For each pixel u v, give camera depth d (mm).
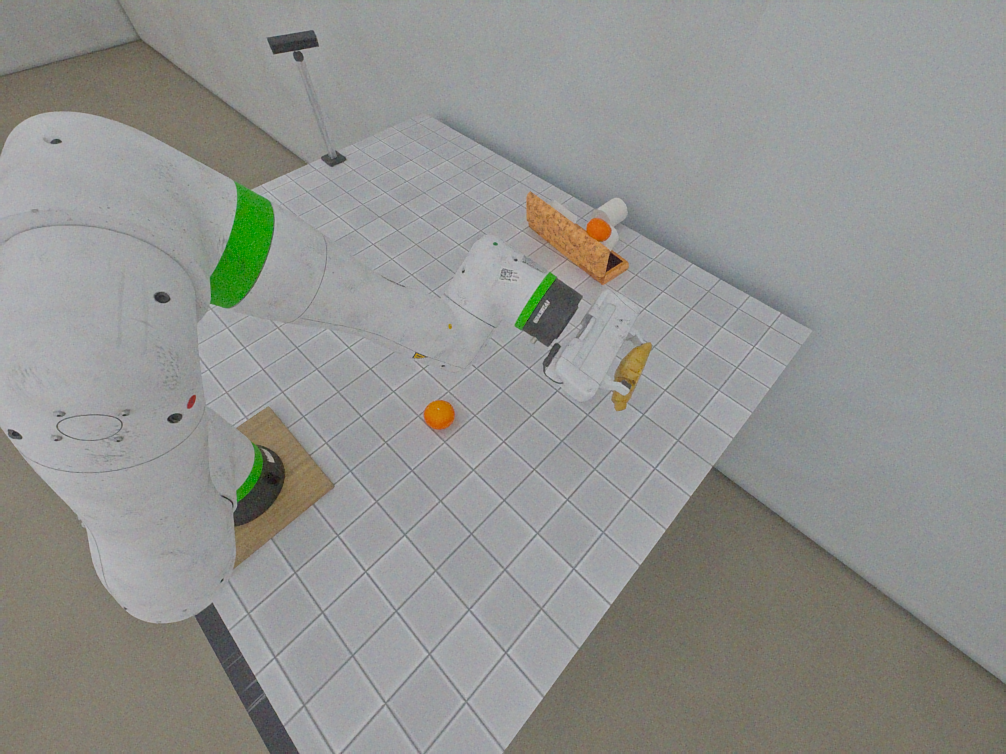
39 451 252
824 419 1235
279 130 2879
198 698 1311
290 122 2664
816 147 859
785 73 823
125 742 1253
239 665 654
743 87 884
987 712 1324
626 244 1197
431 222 1236
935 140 737
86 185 275
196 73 3395
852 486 1311
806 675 1367
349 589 711
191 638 1395
